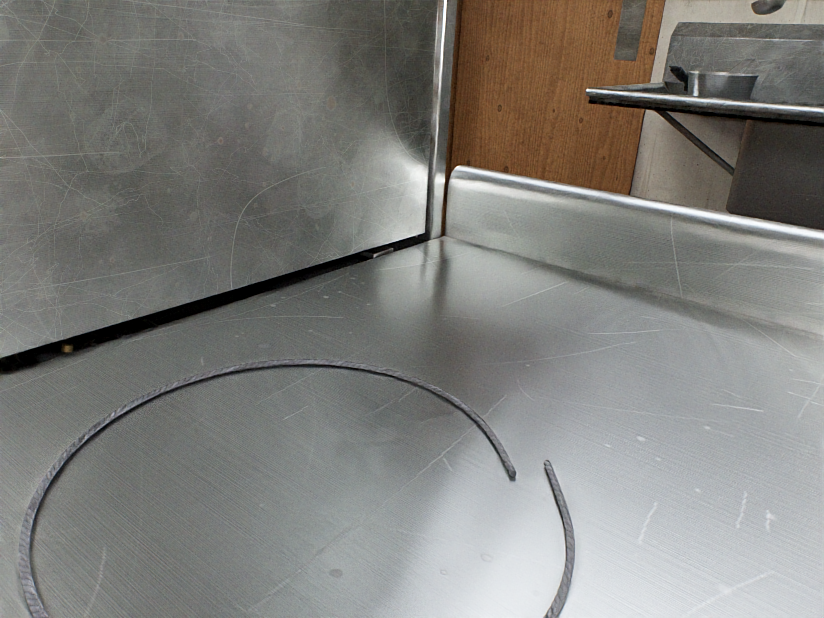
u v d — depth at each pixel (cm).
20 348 39.2
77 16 36.7
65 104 37.5
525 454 33.2
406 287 54.0
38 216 38.0
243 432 33.8
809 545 28.3
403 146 60.6
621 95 207.0
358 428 34.6
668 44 260.2
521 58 307.4
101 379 38.1
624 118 285.1
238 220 48.6
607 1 277.2
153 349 41.8
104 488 29.4
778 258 49.4
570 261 60.0
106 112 39.3
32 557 25.6
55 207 38.5
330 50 50.9
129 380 38.1
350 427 34.7
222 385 38.1
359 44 53.1
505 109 319.4
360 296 51.7
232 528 27.4
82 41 37.3
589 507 29.7
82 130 38.5
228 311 47.8
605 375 41.5
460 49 326.3
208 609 23.6
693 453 34.1
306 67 49.6
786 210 193.5
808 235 48.6
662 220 54.1
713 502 30.5
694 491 31.2
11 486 29.3
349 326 46.4
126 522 27.5
